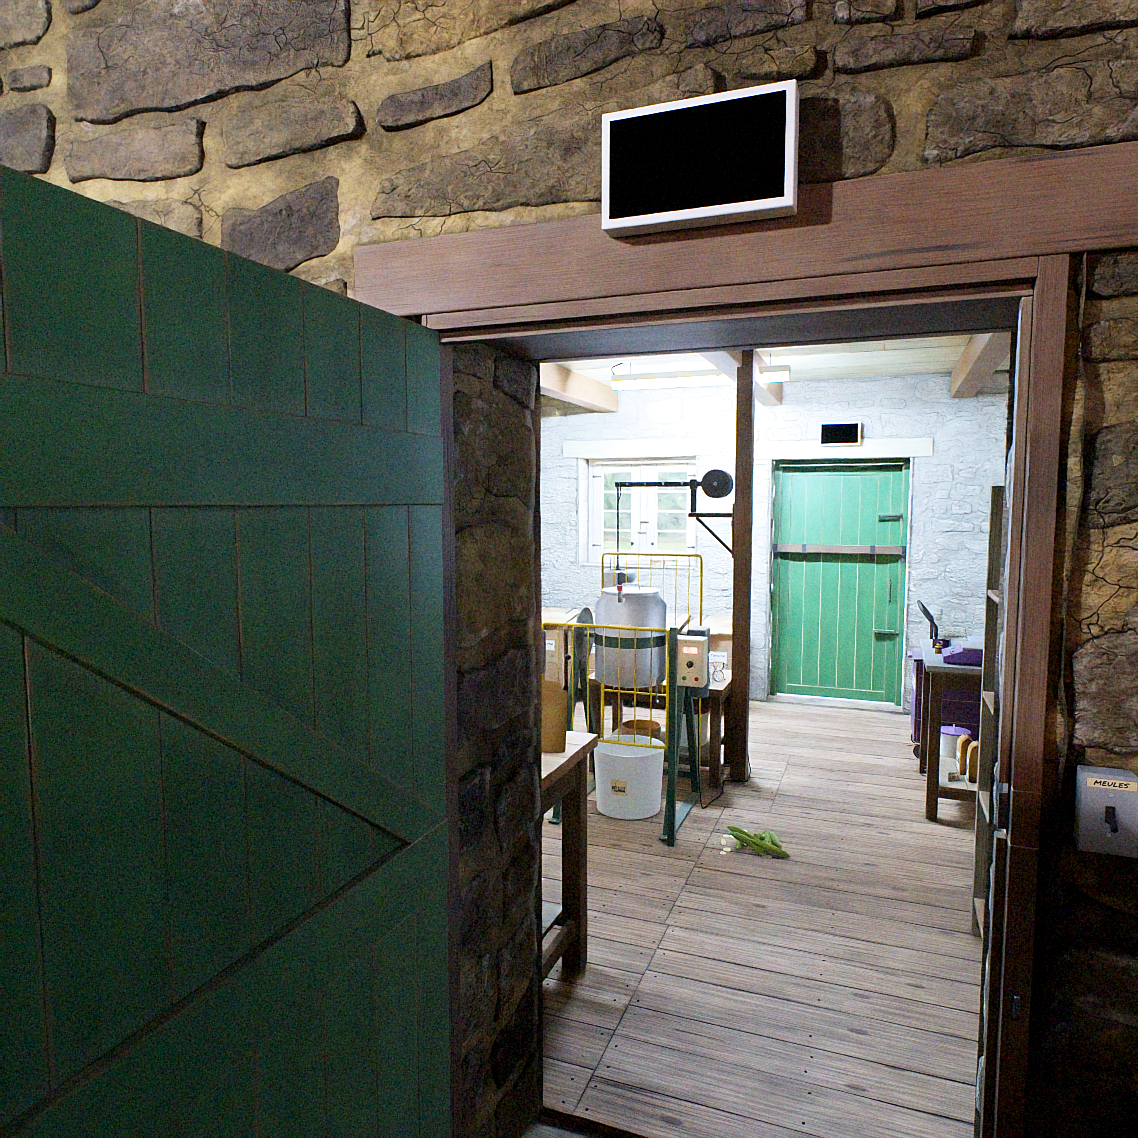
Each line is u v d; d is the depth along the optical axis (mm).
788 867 3815
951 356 5593
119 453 886
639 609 4281
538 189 1461
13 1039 819
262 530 1125
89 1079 877
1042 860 1280
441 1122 1656
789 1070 2451
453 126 1526
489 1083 2010
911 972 2964
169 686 960
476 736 1883
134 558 934
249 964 1097
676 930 3253
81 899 885
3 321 790
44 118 1884
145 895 963
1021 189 1186
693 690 4334
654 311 1405
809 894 3554
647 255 1394
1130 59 1131
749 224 1329
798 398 6683
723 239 1346
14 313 797
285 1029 1202
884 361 5793
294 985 1184
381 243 1584
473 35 1490
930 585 6430
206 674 1012
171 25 1737
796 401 6684
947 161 1233
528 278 1476
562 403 7437
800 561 7075
